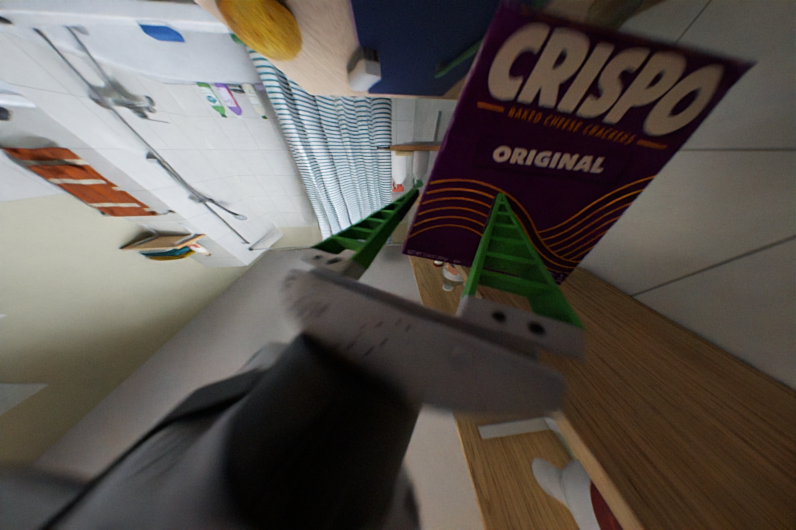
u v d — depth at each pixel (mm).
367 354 51
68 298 830
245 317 1354
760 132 120
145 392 933
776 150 115
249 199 1583
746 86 123
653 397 110
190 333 1234
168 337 1186
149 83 944
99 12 496
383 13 164
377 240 103
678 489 80
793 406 106
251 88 1015
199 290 1400
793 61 109
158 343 1133
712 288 142
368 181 1090
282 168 1445
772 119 116
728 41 128
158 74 899
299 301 69
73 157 733
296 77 314
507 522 223
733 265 133
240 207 1477
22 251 734
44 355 763
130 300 1026
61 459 730
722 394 112
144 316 1079
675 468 85
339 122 832
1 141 698
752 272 126
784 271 116
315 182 1028
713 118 136
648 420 101
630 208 186
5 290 696
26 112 639
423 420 841
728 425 99
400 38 200
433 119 819
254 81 995
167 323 1186
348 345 54
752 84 121
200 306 1399
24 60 610
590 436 95
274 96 714
